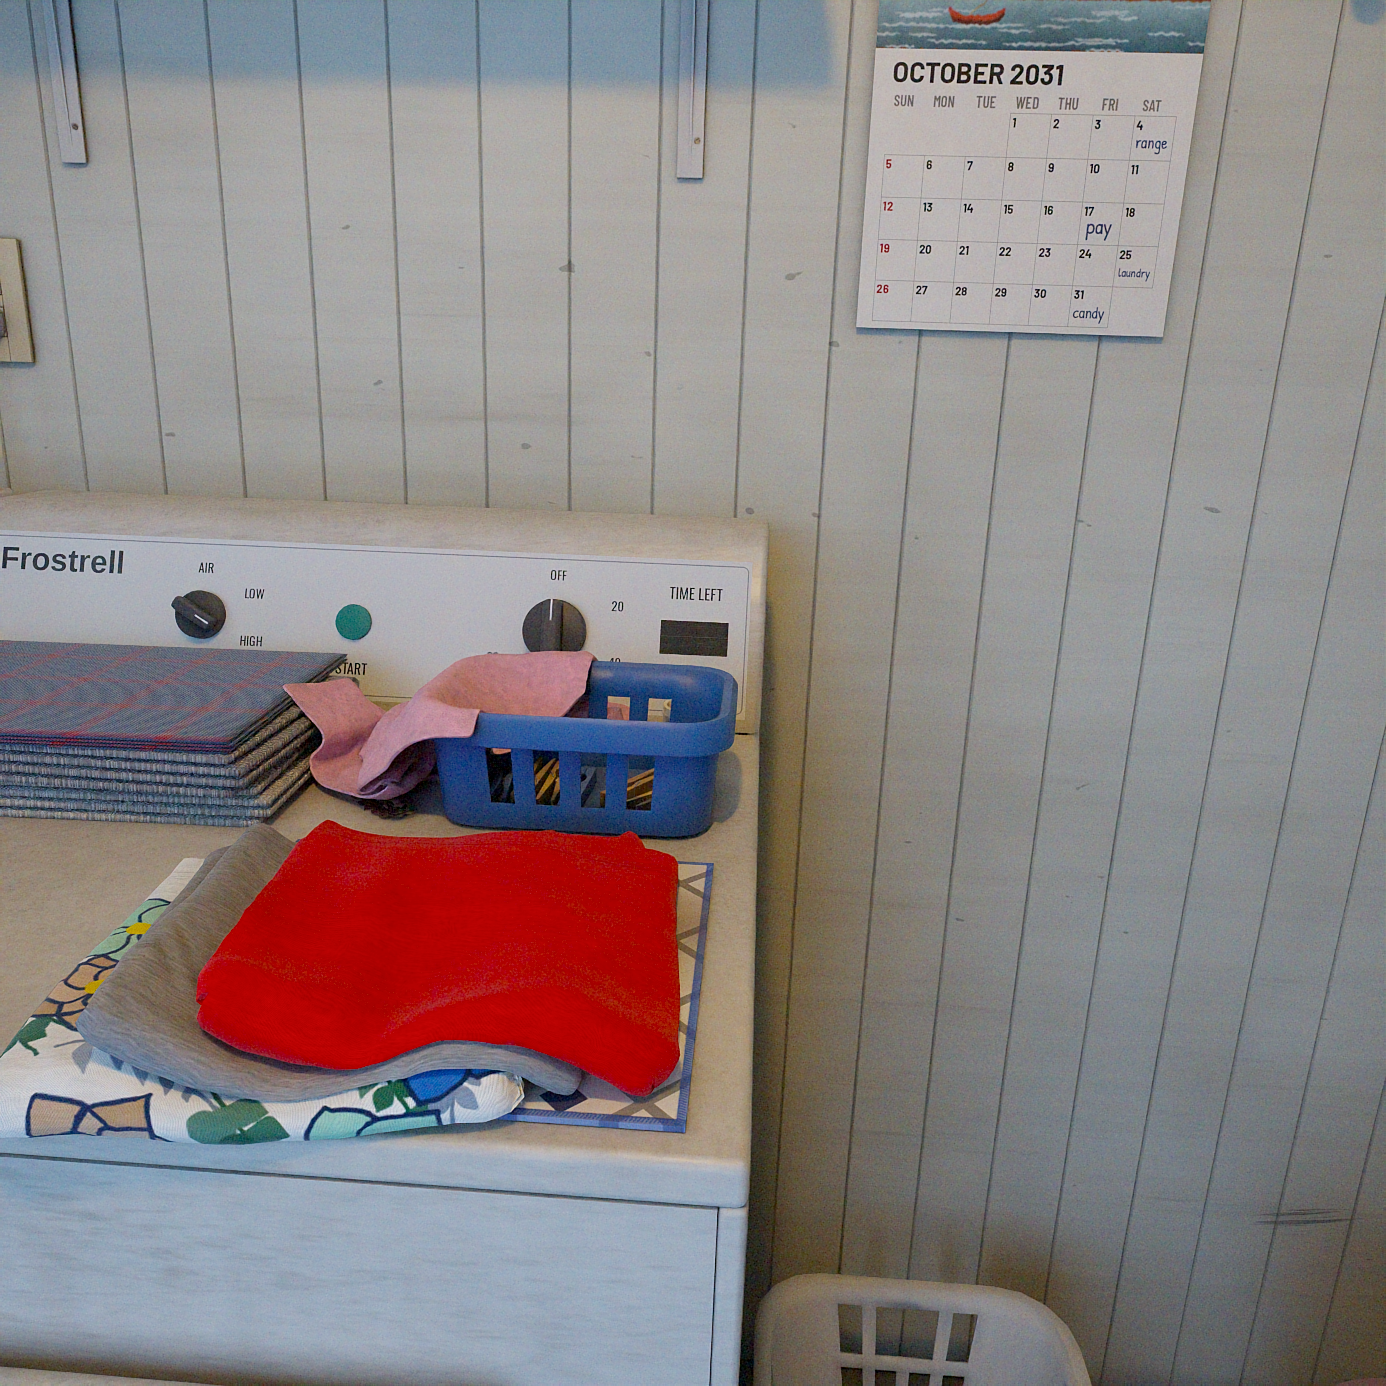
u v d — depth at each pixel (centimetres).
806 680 114.0
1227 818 115.1
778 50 97.9
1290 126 96.9
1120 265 100.2
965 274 101.3
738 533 92.2
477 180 102.5
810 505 108.9
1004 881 118.8
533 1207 42.9
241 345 108.2
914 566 109.9
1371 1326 131.8
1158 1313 133.3
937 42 96.2
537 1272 43.8
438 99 100.8
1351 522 106.0
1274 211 98.9
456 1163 42.5
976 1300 118.3
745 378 105.9
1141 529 107.4
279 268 105.9
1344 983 119.5
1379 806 113.7
